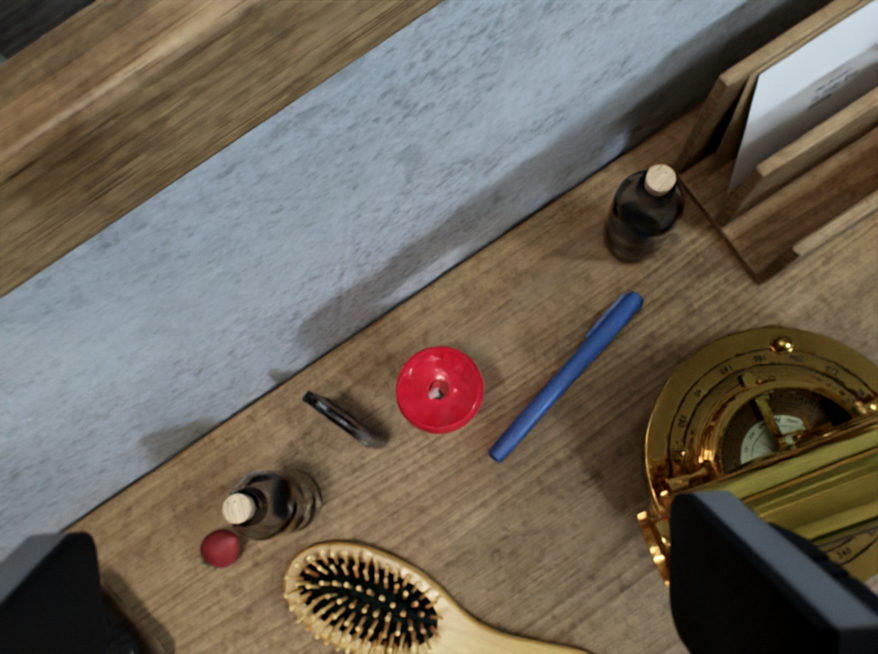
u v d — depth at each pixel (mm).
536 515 459
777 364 424
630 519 452
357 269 399
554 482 461
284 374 488
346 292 420
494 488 465
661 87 431
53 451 371
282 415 490
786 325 462
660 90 435
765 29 451
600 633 442
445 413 423
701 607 97
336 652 458
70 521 494
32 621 84
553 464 463
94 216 187
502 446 457
